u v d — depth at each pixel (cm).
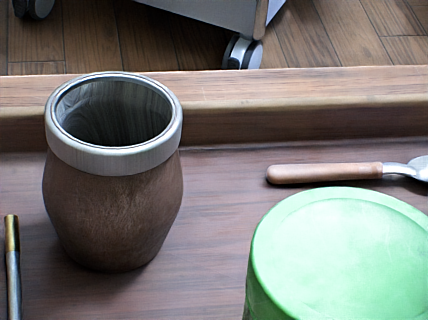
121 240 49.7
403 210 44.1
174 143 48.5
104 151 46.2
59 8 159.4
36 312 50.2
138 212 49.0
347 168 59.9
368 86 70.5
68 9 159.4
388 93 69.9
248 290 41.7
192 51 152.5
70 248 51.9
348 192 44.8
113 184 47.8
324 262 41.2
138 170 47.4
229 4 139.0
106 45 151.8
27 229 55.0
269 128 62.2
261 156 62.0
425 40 161.0
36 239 54.4
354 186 60.4
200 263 54.0
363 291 40.0
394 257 41.8
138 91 51.7
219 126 61.4
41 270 52.6
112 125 53.8
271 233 42.2
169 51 151.9
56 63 146.7
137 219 49.2
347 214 43.7
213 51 153.0
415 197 60.1
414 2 171.0
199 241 55.4
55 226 51.2
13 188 57.7
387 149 63.7
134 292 51.9
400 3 170.3
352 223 43.3
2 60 146.1
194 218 56.9
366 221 43.5
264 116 61.5
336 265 41.1
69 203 48.9
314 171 59.7
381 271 41.0
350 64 153.3
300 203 43.9
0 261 52.9
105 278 52.5
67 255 53.6
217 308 51.5
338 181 60.7
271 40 157.0
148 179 48.4
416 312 39.4
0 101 65.3
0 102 65.2
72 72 145.2
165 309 51.1
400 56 156.4
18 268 51.7
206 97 67.7
